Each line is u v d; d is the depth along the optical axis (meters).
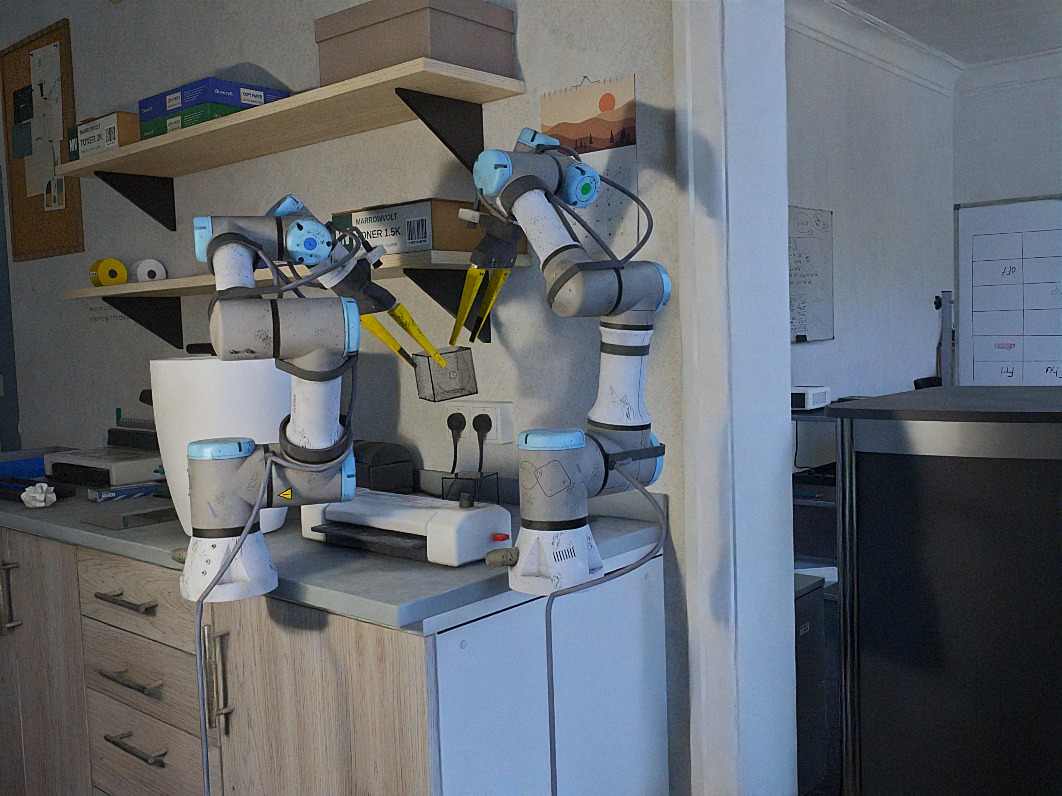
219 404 1.650
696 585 1.671
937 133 9.648
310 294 2.342
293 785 1.540
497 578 1.400
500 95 1.867
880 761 1.833
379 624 1.366
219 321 1.186
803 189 7.536
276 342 1.211
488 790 1.409
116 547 1.750
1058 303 3.784
